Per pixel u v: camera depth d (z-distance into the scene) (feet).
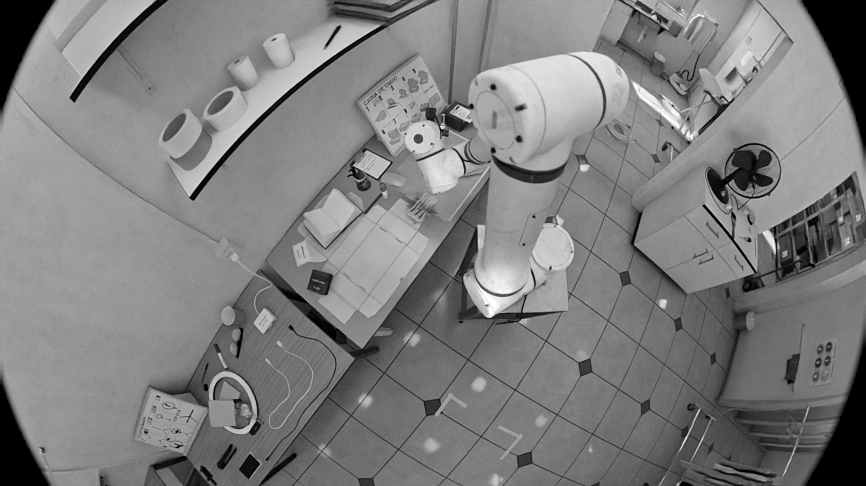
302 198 3.622
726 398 4.179
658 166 7.182
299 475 4.599
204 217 2.244
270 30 1.646
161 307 2.084
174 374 2.571
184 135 1.234
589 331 5.654
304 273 3.505
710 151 3.540
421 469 4.764
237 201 2.578
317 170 3.557
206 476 2.390
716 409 4.425
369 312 3.335
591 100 0.856
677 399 4.826
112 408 1.377
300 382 3.051
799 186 1.619
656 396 4.955
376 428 5.089
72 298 0.870
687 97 8.299
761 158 2.096
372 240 3.627
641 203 6.337
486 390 5.340
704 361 5.068
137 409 1.866
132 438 1.711
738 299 5.380
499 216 1.509
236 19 1.299
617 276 6.047
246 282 3.424
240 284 3.317
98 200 1.002
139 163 1.278
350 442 4.965
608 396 5.113
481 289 2.423
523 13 4.245
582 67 0.835
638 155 7.288
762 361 3.326
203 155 1.468
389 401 5.292
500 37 5.161
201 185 1.444
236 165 2.305
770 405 2.096
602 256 6.221
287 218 3.566
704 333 5.353
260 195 2.862
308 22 1.898
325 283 3.365
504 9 4.404
